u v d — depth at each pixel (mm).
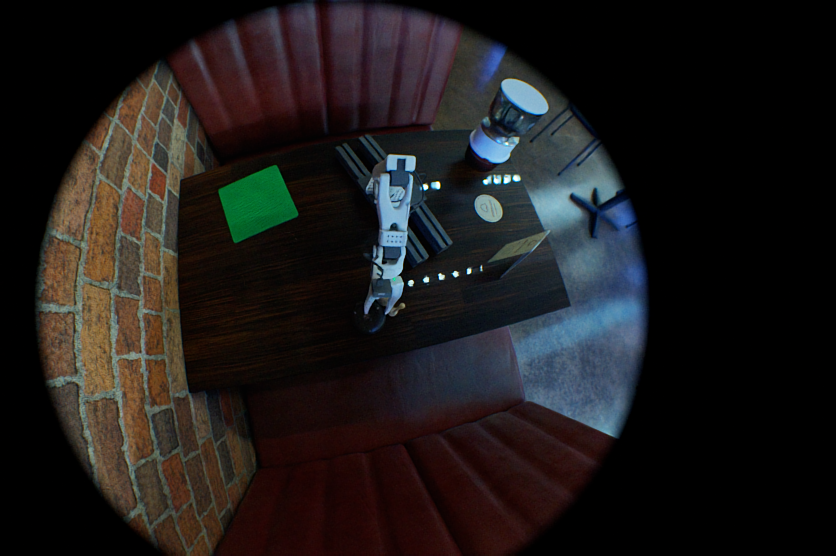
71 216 293
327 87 802
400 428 810
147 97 494
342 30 589
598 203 1437
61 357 253
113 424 316
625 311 1327
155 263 524
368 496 544
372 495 549
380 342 571
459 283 596
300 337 575
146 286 481
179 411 502
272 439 808
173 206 629
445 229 624
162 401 455
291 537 437
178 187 664
